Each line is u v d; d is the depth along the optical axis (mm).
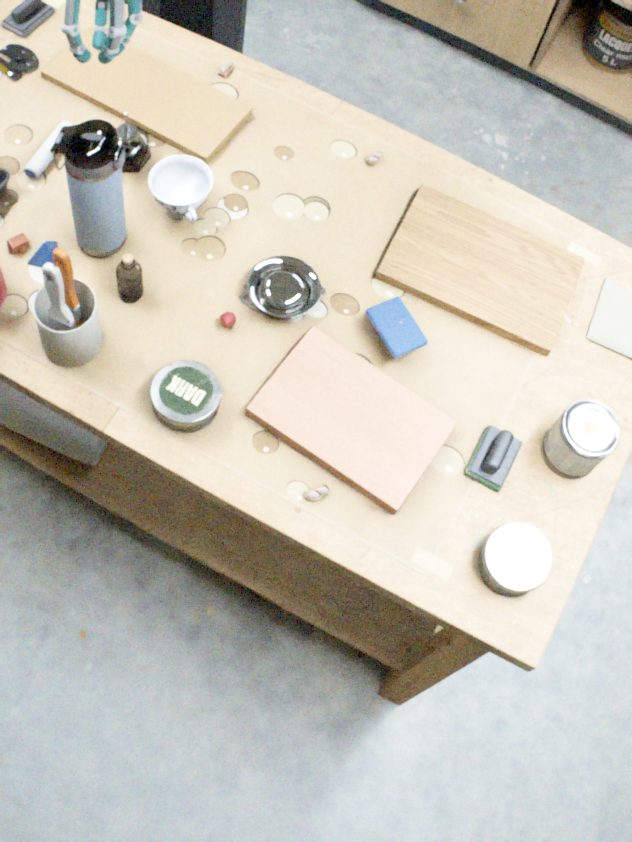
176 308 1478
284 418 1402
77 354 1387
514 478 1436
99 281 1481
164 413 1360
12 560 2169
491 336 1527
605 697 2209
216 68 1682
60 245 1498
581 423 1386
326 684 2149
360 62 2895
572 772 2130
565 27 2936
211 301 1490
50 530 2209
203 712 2091
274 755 2073
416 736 2126
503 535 1349
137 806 1991
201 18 2138
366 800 2056
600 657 2247
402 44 2950
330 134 1649
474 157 2796
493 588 1354
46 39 1669
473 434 1456
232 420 1417
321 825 2023
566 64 2864
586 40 2860
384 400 1433
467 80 2921
